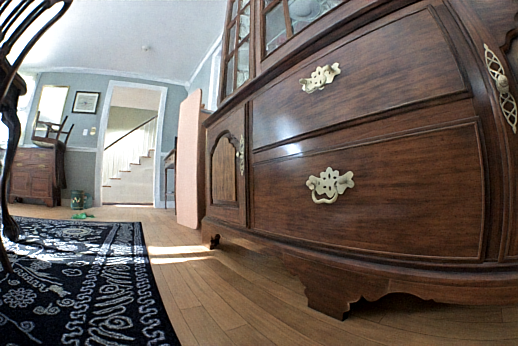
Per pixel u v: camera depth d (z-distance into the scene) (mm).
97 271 448
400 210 267
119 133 4807
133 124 5073
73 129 2208
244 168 651
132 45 2122
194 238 1086
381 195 296
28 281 214
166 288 455
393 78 275
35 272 273
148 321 285
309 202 426
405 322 250
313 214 414
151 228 1290
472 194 174
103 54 2098
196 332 286
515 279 83
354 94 341
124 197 3999
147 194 4357
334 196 348
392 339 216
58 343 112
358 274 303
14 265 228
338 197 367
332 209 376
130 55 2326
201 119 1869
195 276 562
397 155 276
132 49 2206
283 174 499
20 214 855
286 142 500
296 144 480
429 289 196
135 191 4187
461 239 179
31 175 1478
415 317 252
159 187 3026
